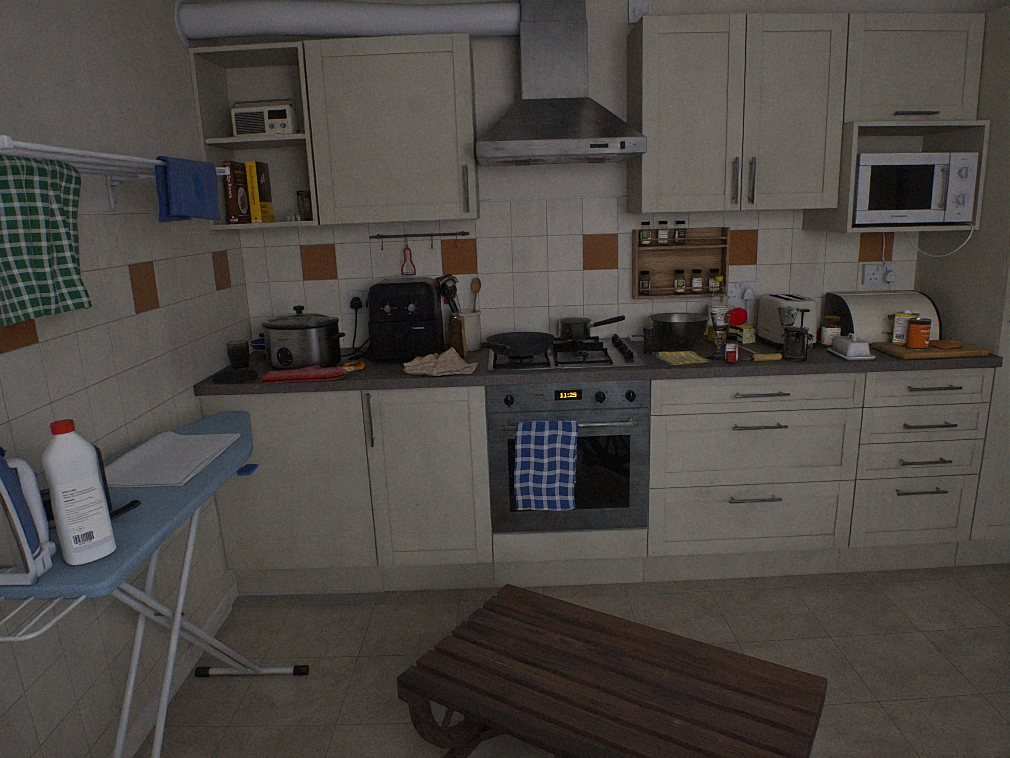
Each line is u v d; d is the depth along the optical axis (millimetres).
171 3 2304
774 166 2532
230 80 2724
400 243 2898
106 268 1900
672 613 2512
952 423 2515
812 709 1467
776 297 2729
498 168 2826
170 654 1624
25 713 1492
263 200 2679
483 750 1894
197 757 1887
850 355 2445
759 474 2549
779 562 2713
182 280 2357
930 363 2412
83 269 1790
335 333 2614
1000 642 2240
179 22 2346
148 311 2123
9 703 1445
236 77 2722
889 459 2548
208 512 2495
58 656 1621
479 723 1859
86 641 1735
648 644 1722
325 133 2483
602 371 2410
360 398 2463
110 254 1920
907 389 2480
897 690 2048
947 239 2706
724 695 1526
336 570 2704
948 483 2566
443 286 2818
